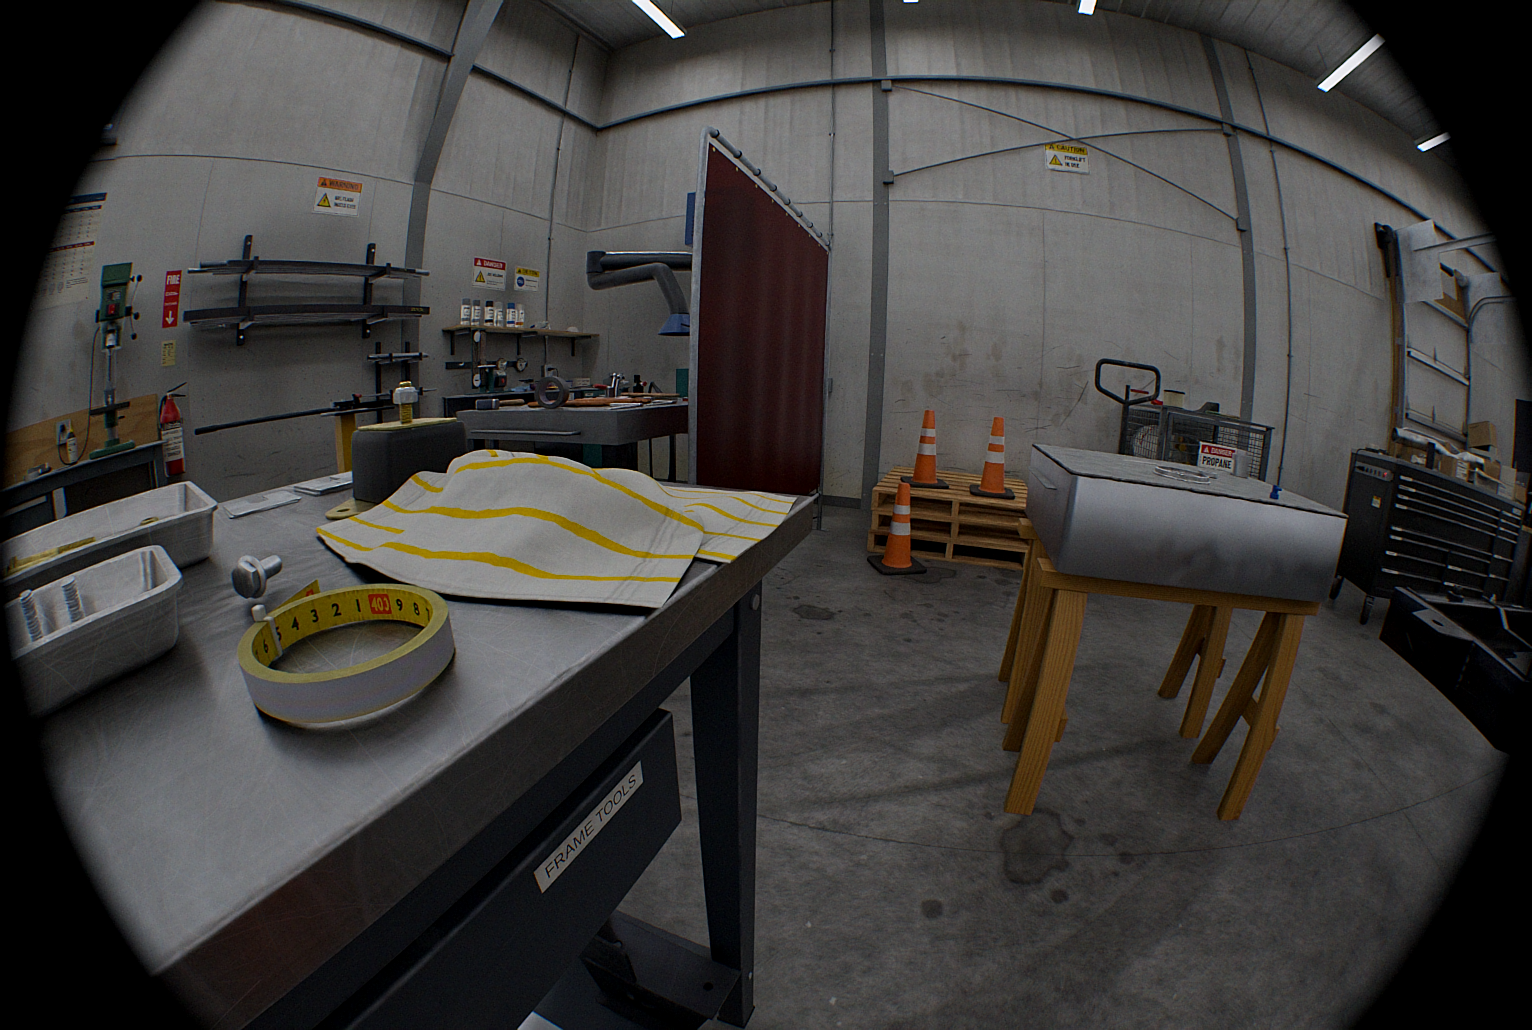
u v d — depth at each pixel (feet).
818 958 2.369
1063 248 10.200
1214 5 5.100
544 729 0.463
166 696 0.277
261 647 0.380
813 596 7.871
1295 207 7.205
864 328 12.344
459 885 0.454
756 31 10.924
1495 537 3.018
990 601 7.742
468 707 0.418
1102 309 10.244
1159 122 8.205
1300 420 8.713
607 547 0.810
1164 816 3.104
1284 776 3.051
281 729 0.315
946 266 11.299
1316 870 1.879
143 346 3.580
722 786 1.395
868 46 10.184
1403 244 5.147
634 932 1.650
